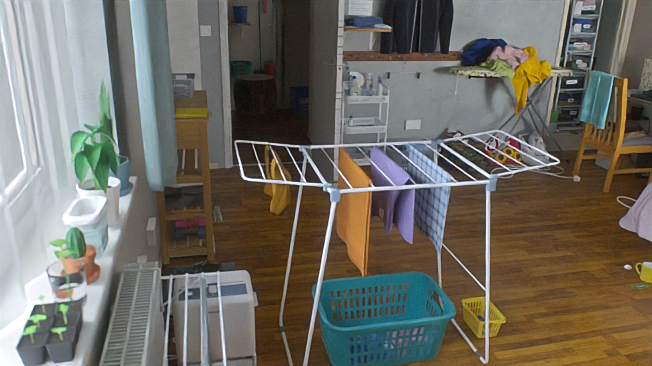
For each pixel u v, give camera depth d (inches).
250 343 80.31
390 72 190.52
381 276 101.42
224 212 152.15
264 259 126.99
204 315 56.74
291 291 114.20
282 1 259.46
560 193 173.56
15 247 43.01
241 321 78.51
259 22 365.93
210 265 109.39
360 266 83.29
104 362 48.45
